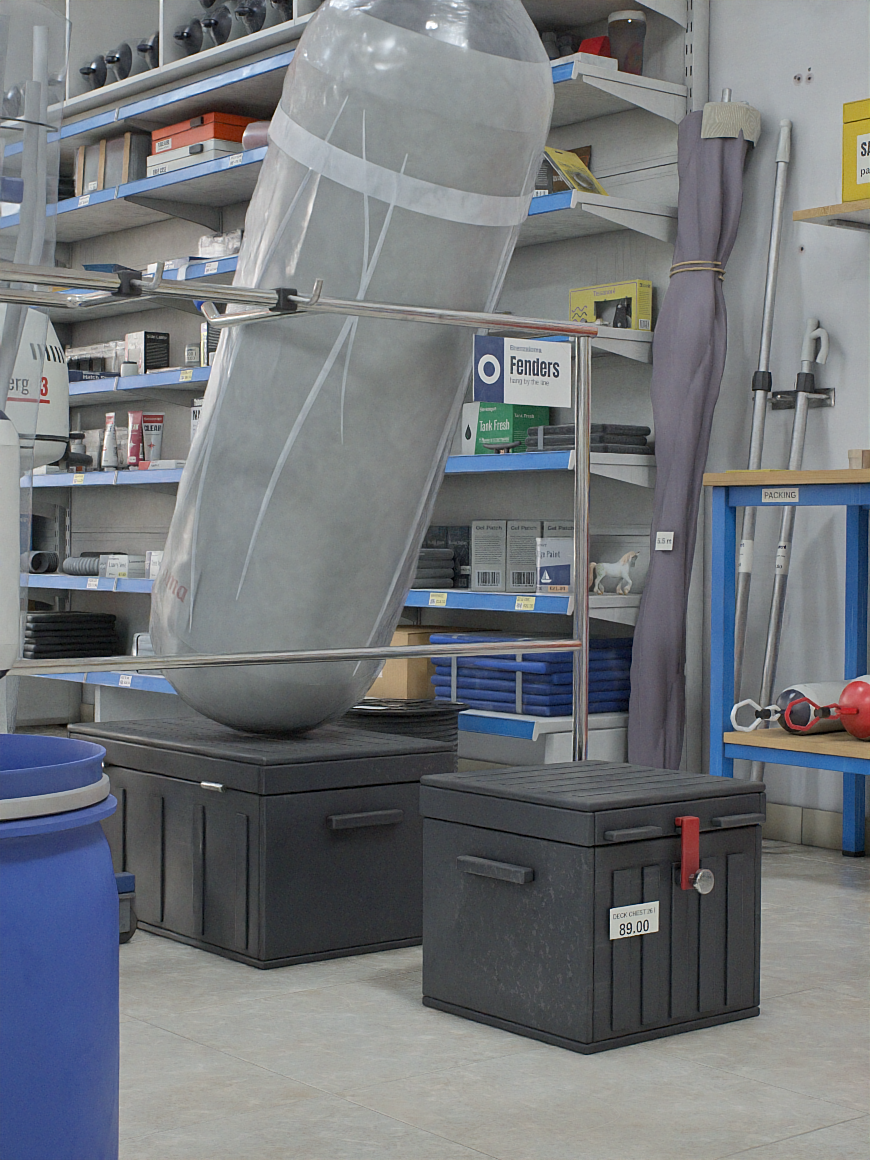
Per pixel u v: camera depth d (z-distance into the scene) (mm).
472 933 2660
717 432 4425
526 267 4856
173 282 2562
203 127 5491
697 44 4405
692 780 2704
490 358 2912
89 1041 1520
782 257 4270
